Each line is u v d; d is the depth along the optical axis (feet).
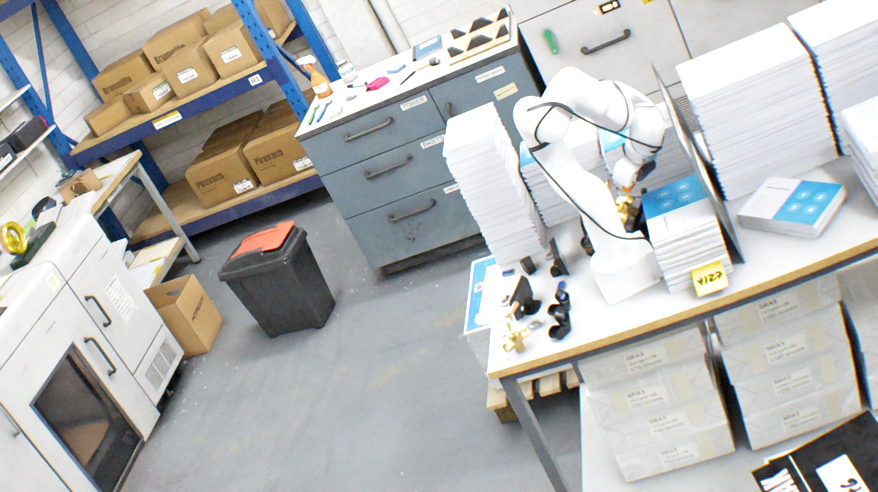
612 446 7.139
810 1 10.729
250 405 13.132
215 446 12.580
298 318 14.288
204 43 18.377
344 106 13.785
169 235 19.836
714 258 5.700
